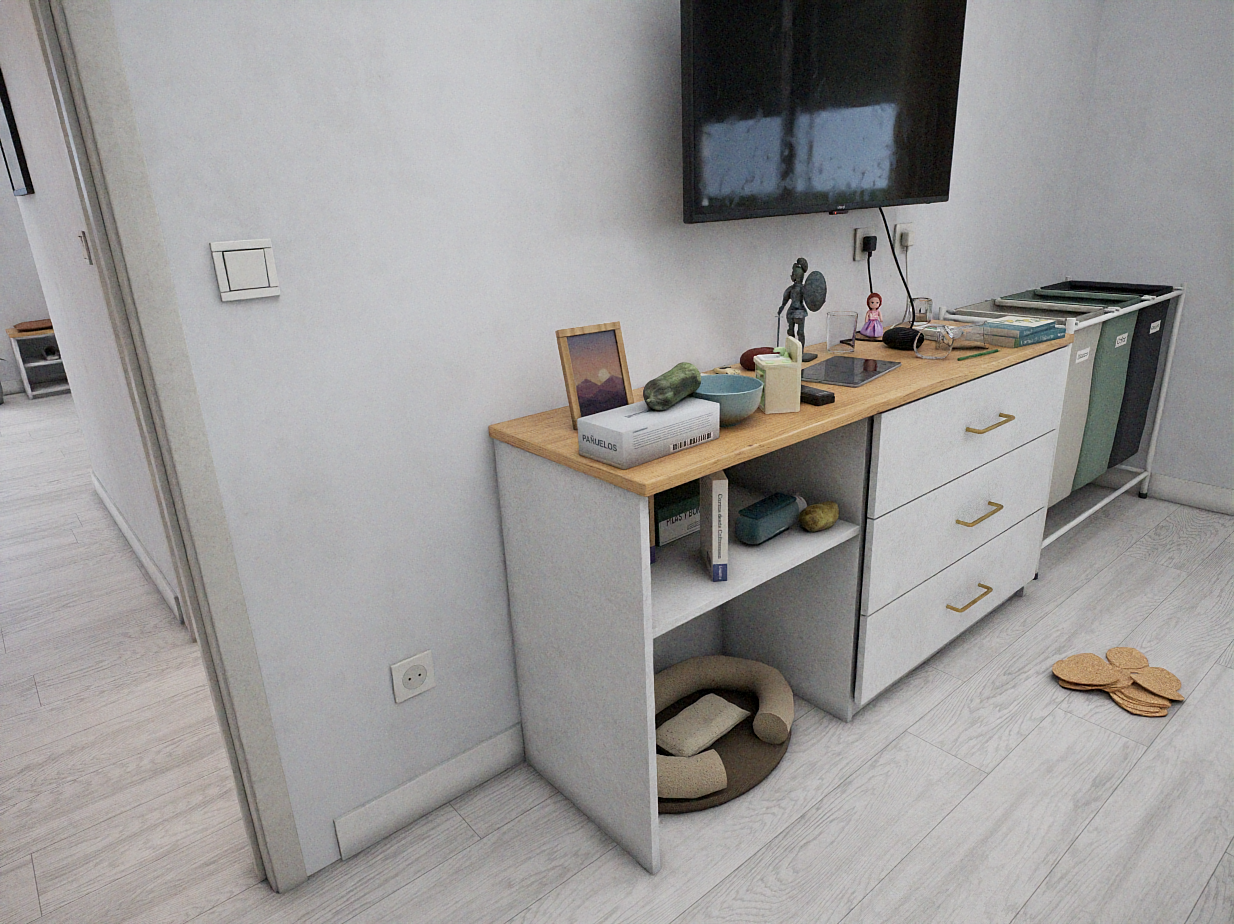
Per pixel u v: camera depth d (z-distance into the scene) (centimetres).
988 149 246.1
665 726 174.0
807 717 185.4
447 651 156.6
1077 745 172.7
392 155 127.1
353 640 142.6
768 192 163.4
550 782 168.2
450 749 162.8
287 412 125.7
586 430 126.6
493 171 139.2
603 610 135.4
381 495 139.6
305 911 140.5
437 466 145.5
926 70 189.2
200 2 105.8
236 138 112.3
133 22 101.7
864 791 162.4
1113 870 141.8
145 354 111.5
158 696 203.9
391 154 126.9
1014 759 169.4
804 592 183.0
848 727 181.5
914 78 186.9
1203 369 277.6
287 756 139.5
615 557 128.7
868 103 177.9
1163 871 141.1
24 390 554.2
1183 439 287.5
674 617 134.1
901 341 195.5
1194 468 287.1
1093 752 170.5
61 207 221.8
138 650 225.4
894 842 149.7
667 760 157.9
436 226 134.7
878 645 177.3
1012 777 164.4
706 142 149.2
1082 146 288.3
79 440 432.7
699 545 160.3
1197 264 271.5
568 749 158.1
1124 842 147.5
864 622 171.9
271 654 133.2
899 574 176.0
